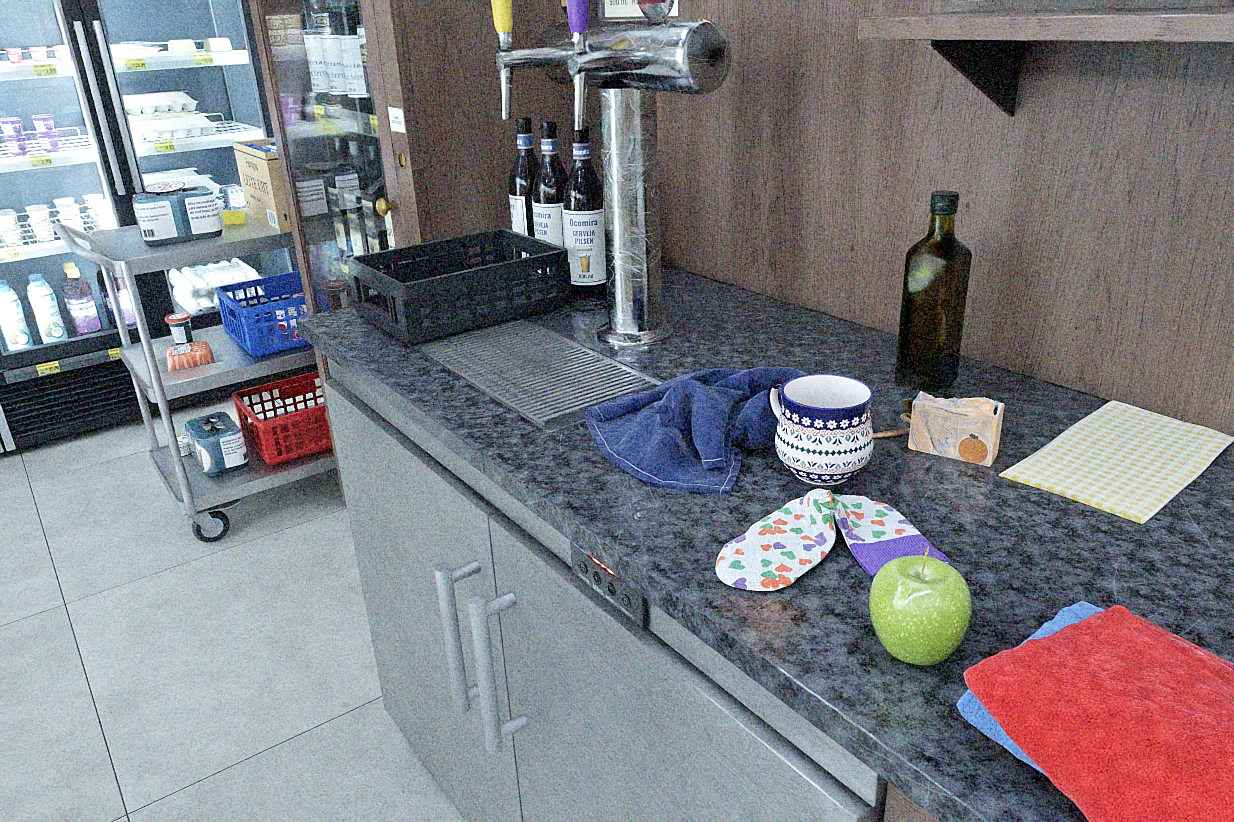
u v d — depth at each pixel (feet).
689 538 2.845
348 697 6.641
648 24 3.789
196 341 8.994
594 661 3.336
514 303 4.810
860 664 2.285
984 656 2.294
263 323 8.391
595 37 4.014
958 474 3.149
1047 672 1.929
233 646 7.229
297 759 6.110
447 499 4.120
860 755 2.116
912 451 3.318
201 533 8.549
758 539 2.768
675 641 2.916
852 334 4.463
